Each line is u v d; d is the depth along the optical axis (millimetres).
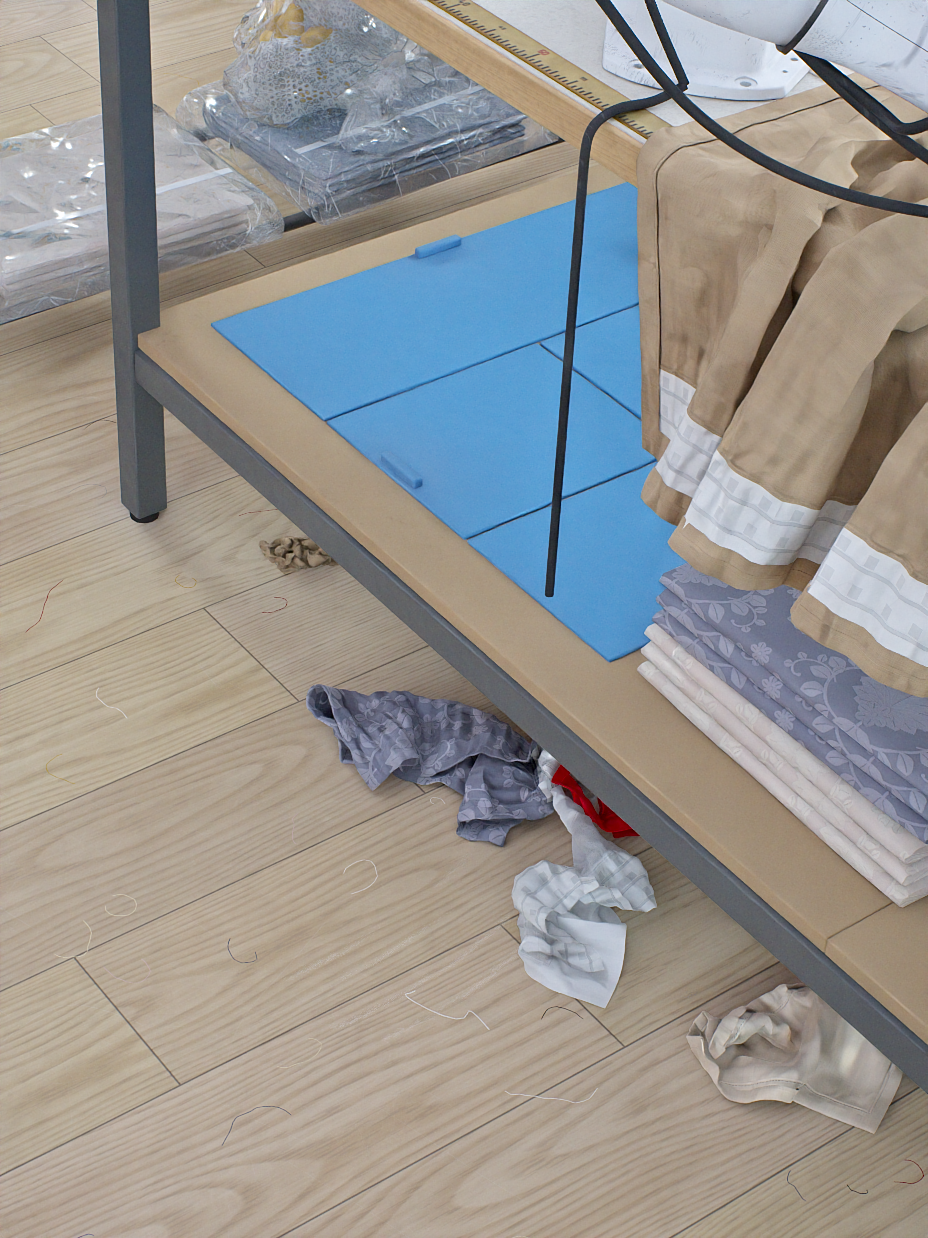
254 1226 2160
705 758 2259
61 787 2575
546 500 2543
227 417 2653
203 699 2690
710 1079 2309
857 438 1674
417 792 2591
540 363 2738
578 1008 2370
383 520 2515
